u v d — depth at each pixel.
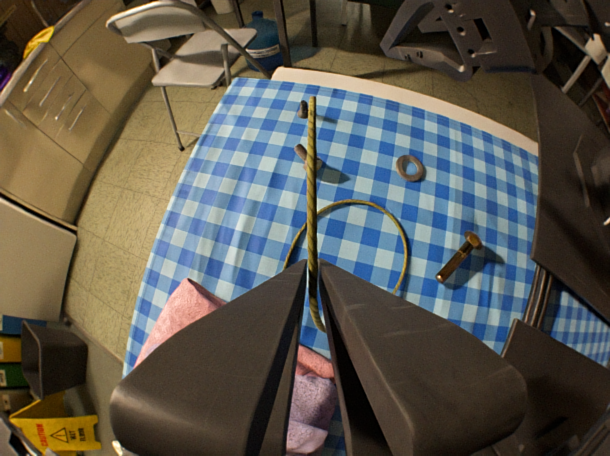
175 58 0.850
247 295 0.059
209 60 0.813
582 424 0.091
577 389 0.120
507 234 0.216
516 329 0.163
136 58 1.186
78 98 0.891
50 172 0.856
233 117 0.279
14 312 0.589
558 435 0.098
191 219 0.243
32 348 0.630
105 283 1.029
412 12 0.090
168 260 0.232
